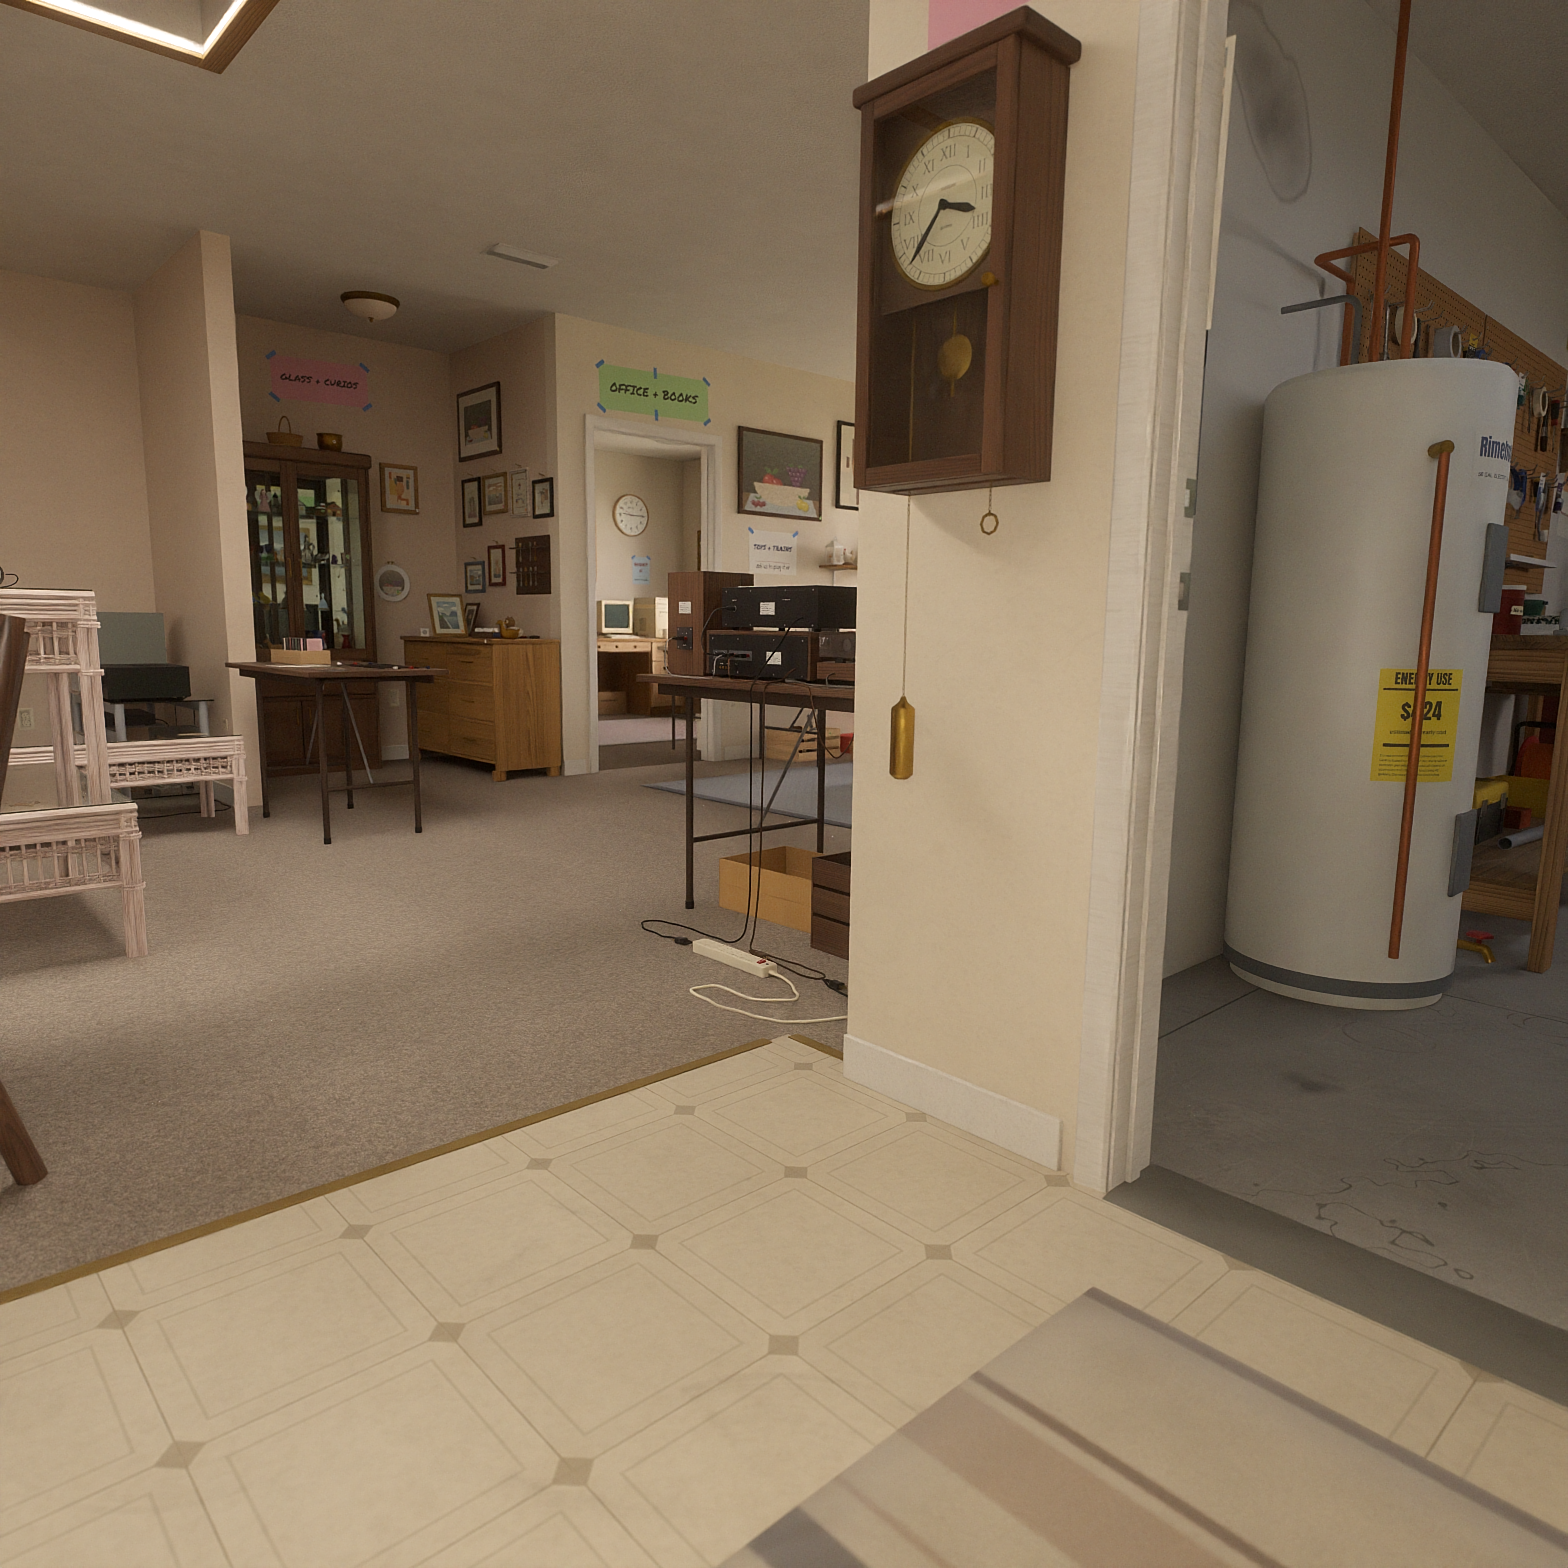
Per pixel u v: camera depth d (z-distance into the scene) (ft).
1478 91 11.078
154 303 17.631
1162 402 5.062
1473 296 12.326
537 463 20.357
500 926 10.431
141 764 15.308
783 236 15.477
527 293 18.327
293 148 12.791
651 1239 5.169
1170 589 5.259
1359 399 7.867
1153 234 4.962
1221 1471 3.762
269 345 20.210
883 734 6.553
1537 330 14.148
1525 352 13.653
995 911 6.048
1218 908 9.702
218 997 8.381
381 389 21.704
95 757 9.433
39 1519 3.523
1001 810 5.952
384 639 22.355
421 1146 6.052
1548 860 9.279
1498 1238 5.273
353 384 21.322
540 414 20.114
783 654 9.838
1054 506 5.524
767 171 13.264
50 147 12.852
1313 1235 5.249
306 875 12.397
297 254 16.516
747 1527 3.528
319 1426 3.944
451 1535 3.482
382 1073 7.018
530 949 9.712
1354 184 9.819
